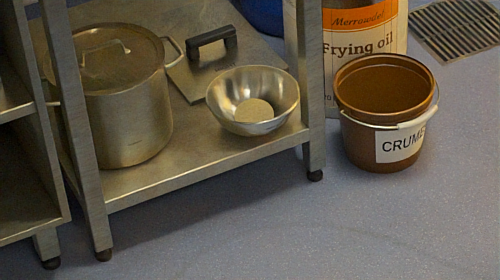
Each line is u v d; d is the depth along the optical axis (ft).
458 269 8.349
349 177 9.078
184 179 8.458
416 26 10.430
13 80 7.682
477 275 8.299
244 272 8.457
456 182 8.965
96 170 8.061
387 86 9.249
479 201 8.808
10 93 7.589
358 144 8.930
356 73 9.134
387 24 9.070
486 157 9.138
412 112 8.660
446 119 9.478
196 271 8.493
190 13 9.716
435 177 9.018
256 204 8.935
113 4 9.949
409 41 10.223
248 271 8.461
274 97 8.839
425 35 10.271
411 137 8.857
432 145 9.273
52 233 8.367
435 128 9.411
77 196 8.415
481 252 8.449
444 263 8.397
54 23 7.238
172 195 9.061
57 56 7.388
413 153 9.025
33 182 8.422
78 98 7.644
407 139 8.846
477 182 8.951
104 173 8.481
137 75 8.182
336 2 8.835
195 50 9.209
